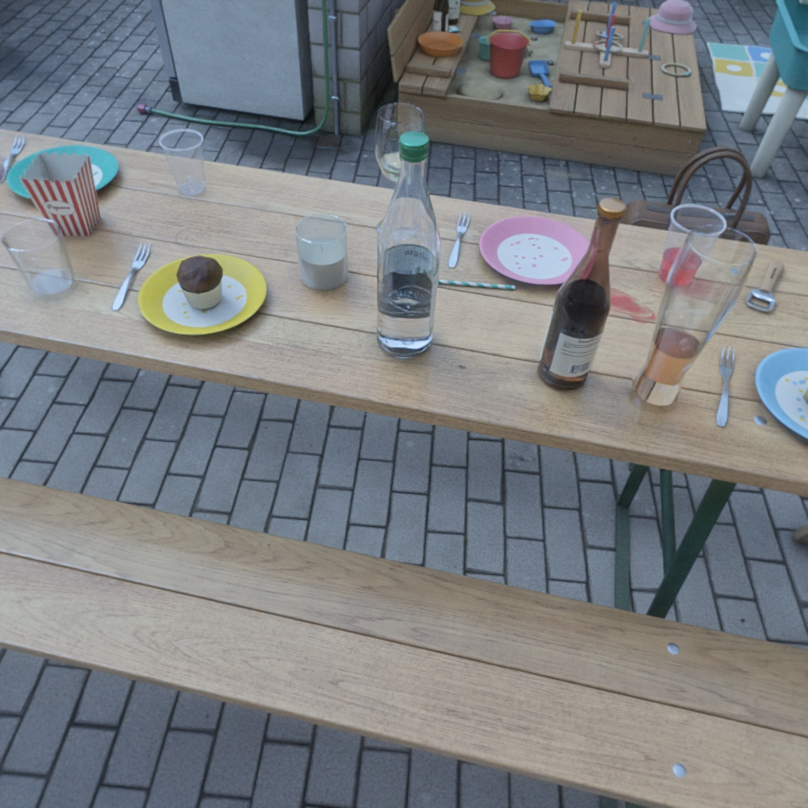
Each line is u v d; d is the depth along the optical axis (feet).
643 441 2.774
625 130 8.733
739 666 3.138
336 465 5.711
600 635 3.212
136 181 3.925
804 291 3.465
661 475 4.261
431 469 5.725
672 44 11.003
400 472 5.685
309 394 2.934
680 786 2.800
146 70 10.585
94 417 5.962
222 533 3.500
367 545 5.221
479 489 5.601
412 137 2.396
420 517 5.403
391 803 4.077
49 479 5.524
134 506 3.589
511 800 4.113
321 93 9.146
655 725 2.953
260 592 3.294
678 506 5.561
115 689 4.455
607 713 2.979
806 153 9.576
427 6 10.035
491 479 5.672
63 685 4.461
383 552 5.199
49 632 3.130
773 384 3.001
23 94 9.908
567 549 5.259
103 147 4.162
